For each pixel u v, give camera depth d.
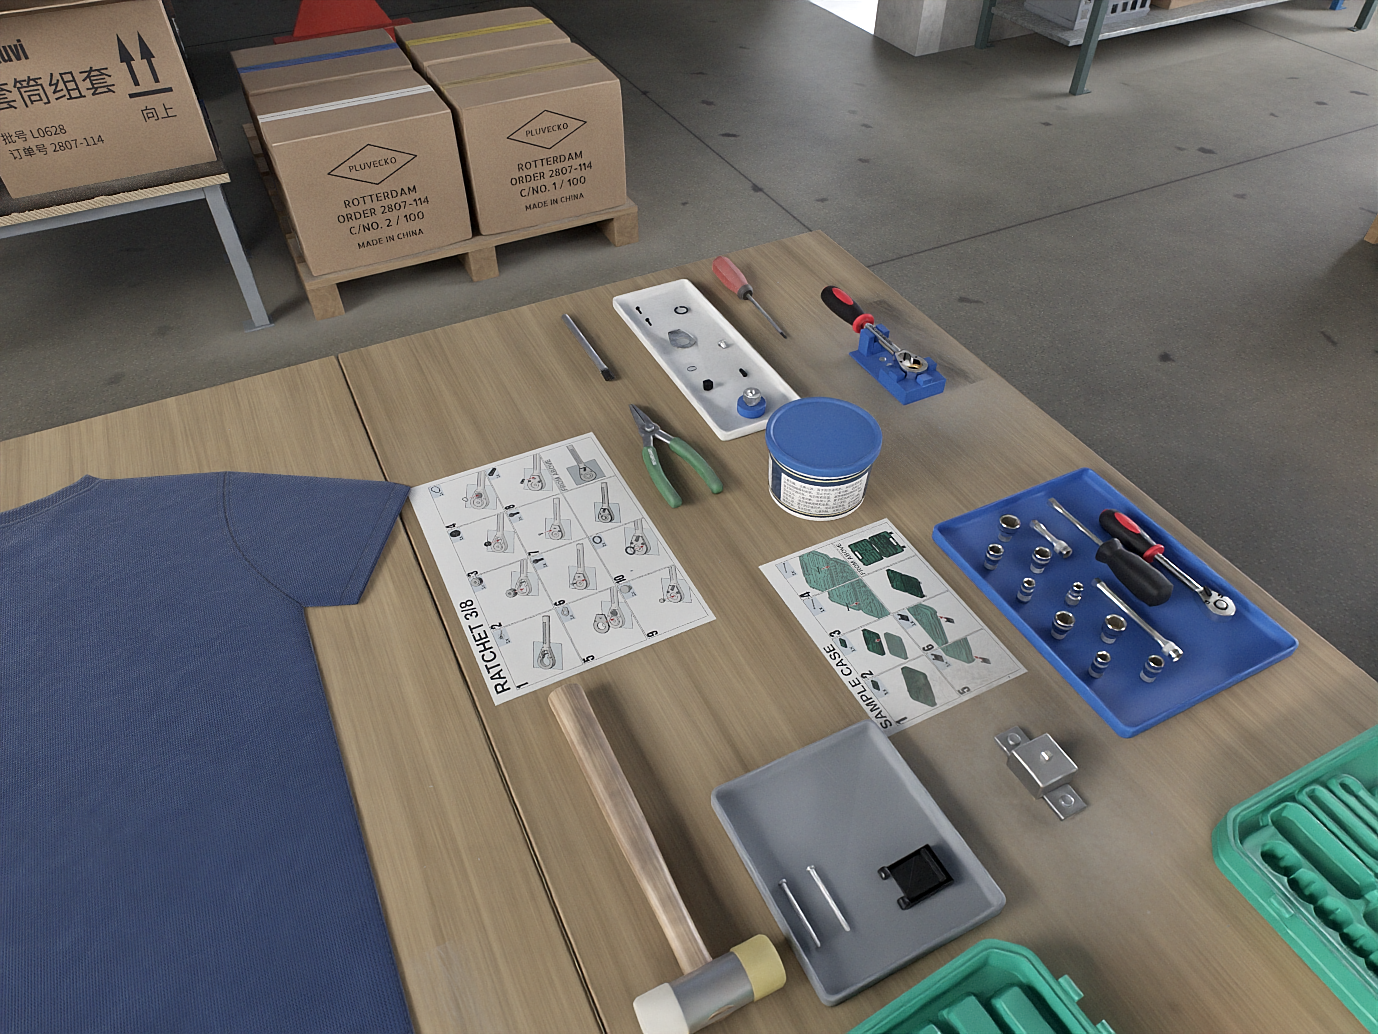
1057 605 0.858
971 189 3.192
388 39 2.854
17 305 2.717
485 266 2.771
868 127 3.561
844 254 1.314
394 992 0.625
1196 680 0.798
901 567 0.895
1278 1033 0.607
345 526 0.934
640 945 0.649
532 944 0.650
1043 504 0.952
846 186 3.215
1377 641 1.825
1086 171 3.283
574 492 0.973
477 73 2.652
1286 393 2.381
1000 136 3.495
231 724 0.772
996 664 0.814
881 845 0.696
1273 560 1.977
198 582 0.883
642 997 0.599
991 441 1.026
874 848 0.694
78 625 0.847
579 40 4.264
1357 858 0.661
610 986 0.630
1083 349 2.524
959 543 0.914
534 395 1.091
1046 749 0.731
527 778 0.741
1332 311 2.646
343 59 2.738
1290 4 4.550
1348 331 2.575
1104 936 0.651
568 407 1.074
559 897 0.673
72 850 0.696
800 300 1.231
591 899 0.672
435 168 2.545
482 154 2.575
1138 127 3.543
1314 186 3.190
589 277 2.804
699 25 4.397
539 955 0.645
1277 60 4.025
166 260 2.893
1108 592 0.856
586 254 2.901
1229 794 0.726
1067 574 0.884
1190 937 0.650
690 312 1.207
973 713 0.780
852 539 0.922
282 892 0.673
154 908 0.665
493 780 0.740
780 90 3.827
